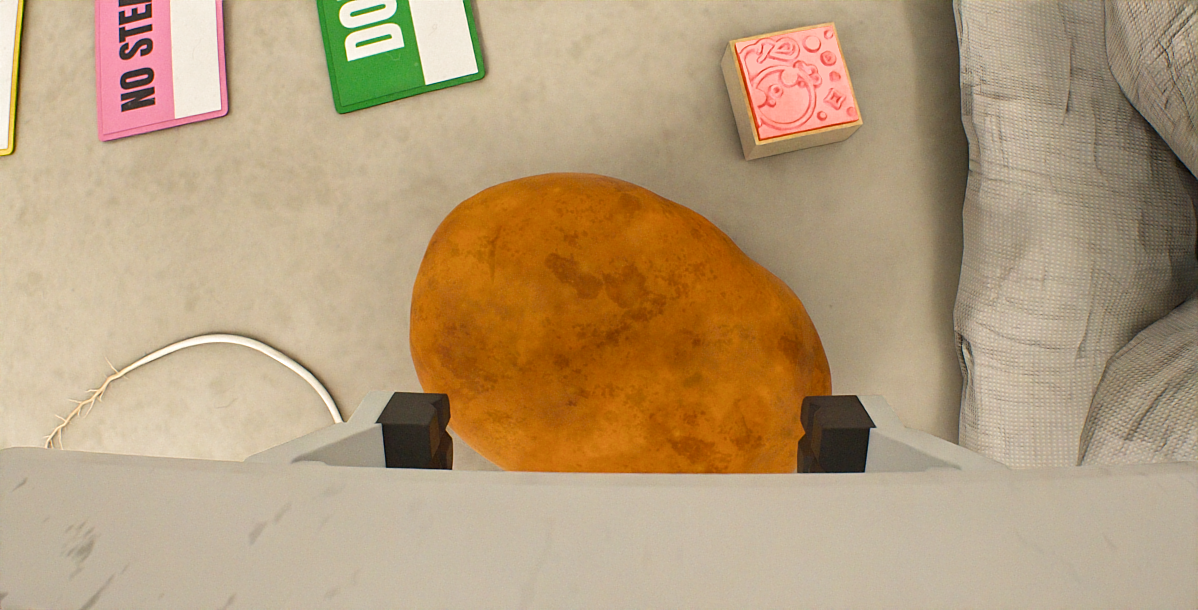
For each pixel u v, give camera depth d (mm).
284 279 243
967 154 244
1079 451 203
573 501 102
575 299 175
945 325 241
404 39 245
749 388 184
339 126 246
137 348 242
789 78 224
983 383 224
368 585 86
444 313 181
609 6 248
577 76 246
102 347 242
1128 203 204
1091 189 206
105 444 240
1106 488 101
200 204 245
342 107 245
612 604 83
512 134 245
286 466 111
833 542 93
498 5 248
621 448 181
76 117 247
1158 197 204
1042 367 217
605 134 245
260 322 242
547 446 186
